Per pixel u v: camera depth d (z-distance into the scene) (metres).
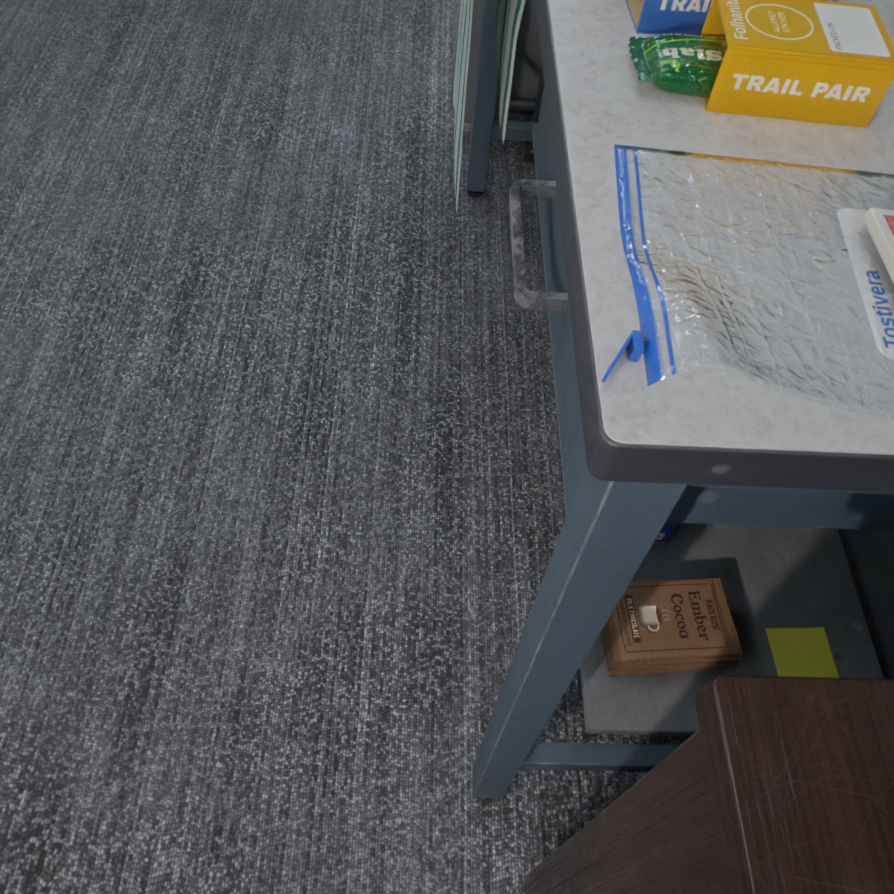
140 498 1.271
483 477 1.336
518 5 0.739
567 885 0.689
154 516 1.254
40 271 1.539
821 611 1.025
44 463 1.296
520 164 1.830
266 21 2.110
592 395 0.355
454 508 1.298
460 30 0.915
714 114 0.478
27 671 1.104
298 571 1.217
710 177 0.441
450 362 1.476
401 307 1.548
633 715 0.933
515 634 1.182
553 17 0.531
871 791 0.318
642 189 0.431
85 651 1.126
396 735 1.088
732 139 0.464
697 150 0.456
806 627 1.011
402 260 1.623
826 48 0.450
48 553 1.207
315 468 1.324
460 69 0.847
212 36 2.051
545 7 0.546
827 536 1.090
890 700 0.339
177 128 1.823
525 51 1.696
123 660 1.122
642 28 0.523
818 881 0.298
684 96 0.487
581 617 0.537
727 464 0.345
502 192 1.768
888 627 1.028
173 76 1.939
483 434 1.387
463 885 0.990
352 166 1.786
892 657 1.017
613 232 0.410
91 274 1.543
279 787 1.041
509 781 0.953
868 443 0.342
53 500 1.258
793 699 0.337
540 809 1.046
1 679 1.096
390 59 2.045
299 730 1.083
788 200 0.434
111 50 1.985
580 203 0.422
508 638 1.178
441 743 1.086
